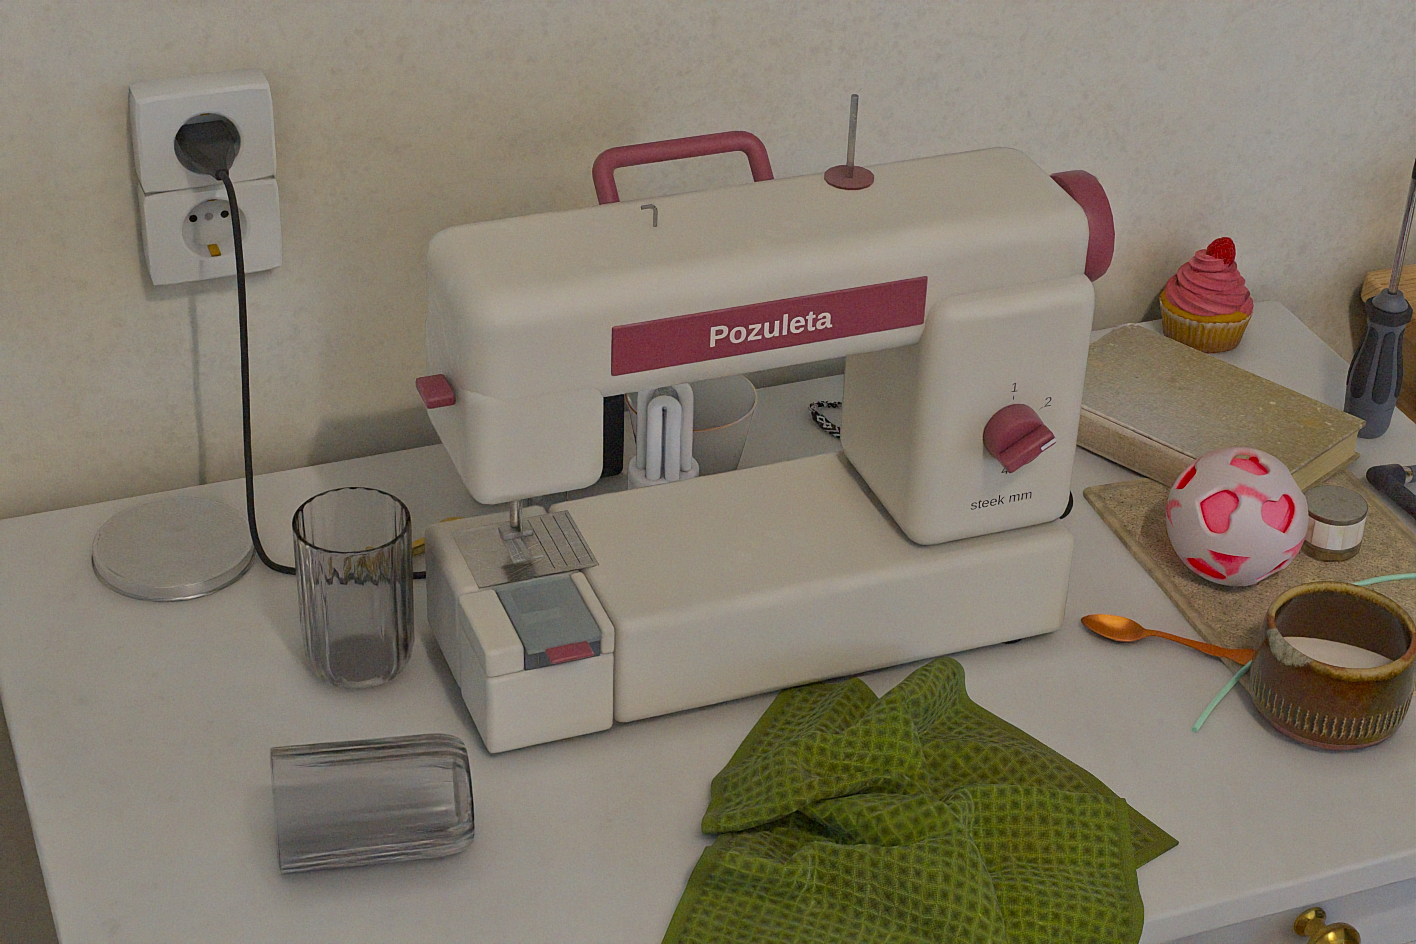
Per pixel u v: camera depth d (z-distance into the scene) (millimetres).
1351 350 1956
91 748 1409
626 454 1673
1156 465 1647
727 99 1639
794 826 1369
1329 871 1357
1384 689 1409
